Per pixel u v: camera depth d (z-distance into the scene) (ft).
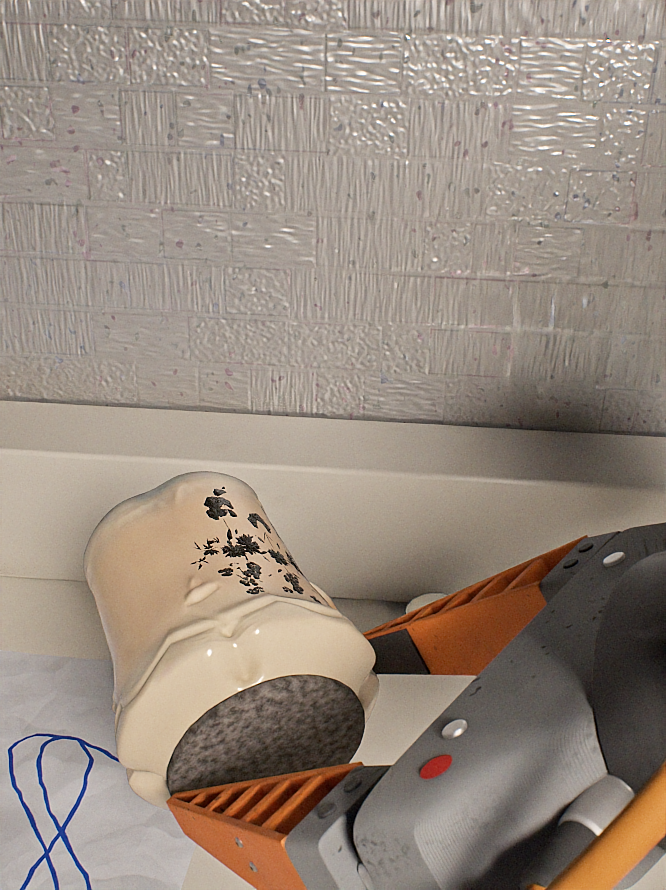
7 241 2.097
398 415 2.215
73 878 1.611
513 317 2.094
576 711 0.720
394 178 1.982
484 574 2.143
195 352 2.181
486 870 0.707
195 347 2.176
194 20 1.875
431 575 2.154
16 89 1.955
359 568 2.159
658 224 1.986
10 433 2.143
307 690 1.074
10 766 1.787
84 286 2.130
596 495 2.038
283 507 2.103
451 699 1.968
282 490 2.084
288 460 2.078
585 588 0.896
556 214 1.991
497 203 1.990
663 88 1.872
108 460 2.081
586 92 1.885
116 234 2.073
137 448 2.104
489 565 2.132
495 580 1.110
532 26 1.840
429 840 0.703
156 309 2.142
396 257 2.054
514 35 1.849
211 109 1.946
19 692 1.946
